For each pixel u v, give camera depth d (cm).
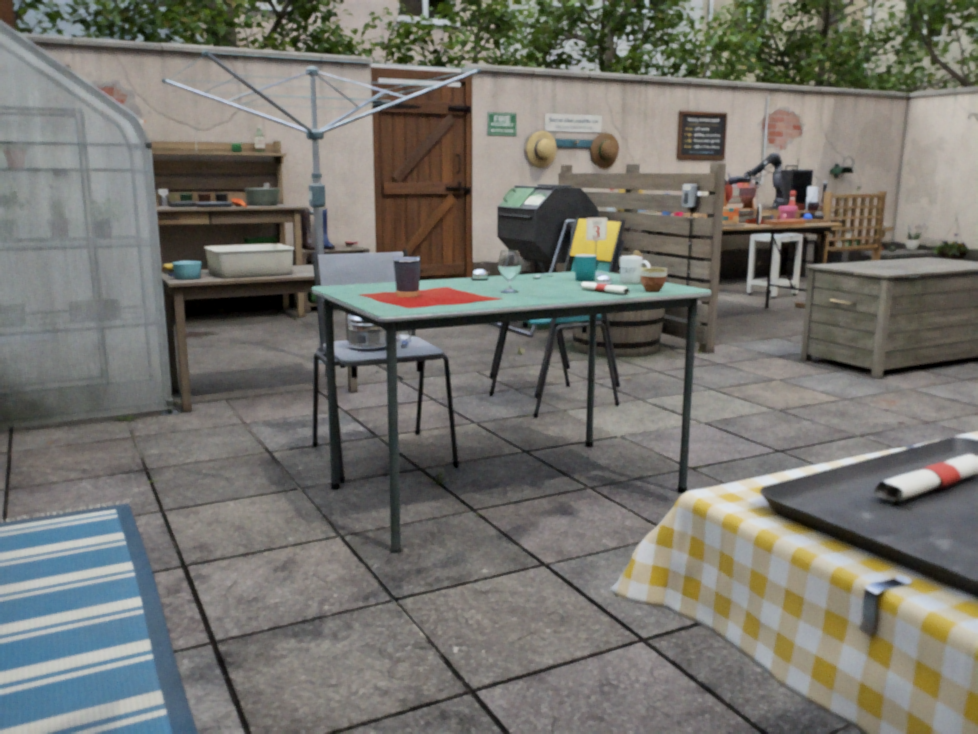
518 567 251.2
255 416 405.4
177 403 424.6
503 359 531.5
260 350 554.9
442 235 786.1
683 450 306.3
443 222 783.9
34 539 268.4
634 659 203.9
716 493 103.9
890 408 423.3
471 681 194.9
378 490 311.6
